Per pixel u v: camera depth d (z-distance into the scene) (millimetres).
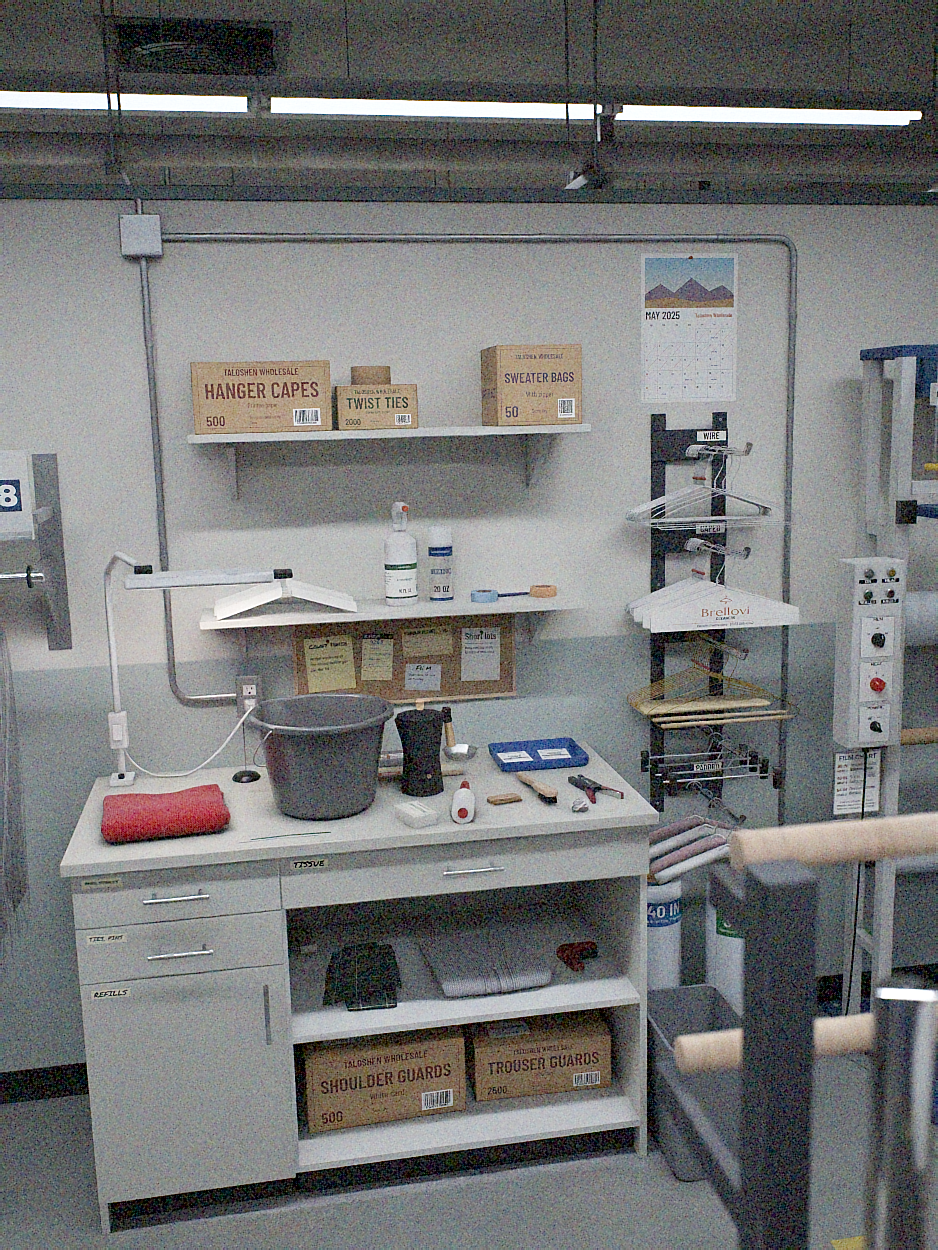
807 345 3313
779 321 3287
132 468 3036
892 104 4202
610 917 3086
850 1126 3056
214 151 3095
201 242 2975
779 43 4436
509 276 3130
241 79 3803
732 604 3098
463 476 3197
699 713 3417
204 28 4063
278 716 2925
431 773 2910
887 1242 493
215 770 3170
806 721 3508
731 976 3204
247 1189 2820
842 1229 2677
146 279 2948
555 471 3241
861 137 6046
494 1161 2929
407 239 3049
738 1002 3212
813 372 3330
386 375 2963
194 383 2784
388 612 2998
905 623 3256
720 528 3333
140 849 2601
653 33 4279
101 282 2948
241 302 3017
